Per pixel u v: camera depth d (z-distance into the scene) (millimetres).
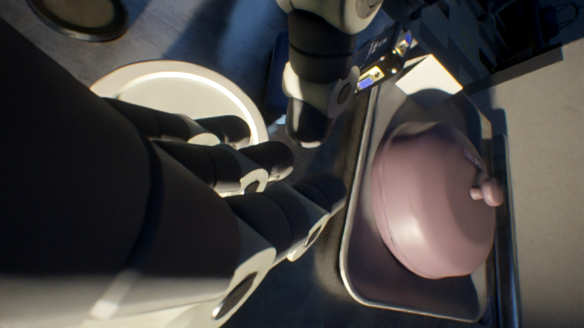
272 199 64
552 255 457
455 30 3262
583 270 419
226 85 149
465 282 375
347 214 242
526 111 597
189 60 201
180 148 64
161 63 130
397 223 268
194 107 139
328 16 71
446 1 3269
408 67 376
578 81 539
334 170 269
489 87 702
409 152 276
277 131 236
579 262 427
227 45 223
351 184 279
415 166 265
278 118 221
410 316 295
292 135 118
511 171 568
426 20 2792
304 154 250
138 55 180
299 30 79
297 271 221
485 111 683
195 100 140
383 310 272
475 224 288
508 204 473
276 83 214
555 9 4095
